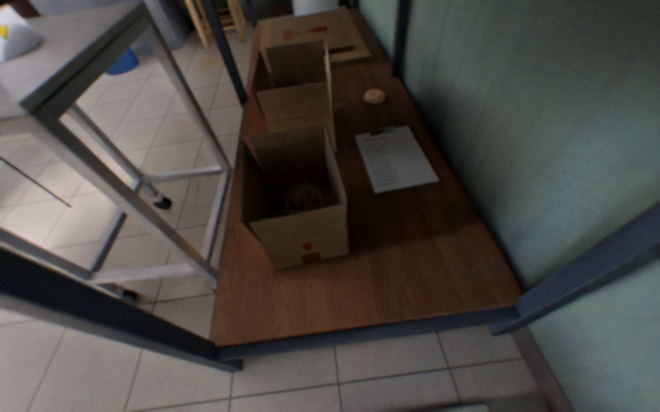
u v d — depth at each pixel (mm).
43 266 288
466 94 782
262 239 596
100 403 752
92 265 801
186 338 521
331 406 689
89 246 1105
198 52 2276
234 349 633
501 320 614
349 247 745
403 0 1040
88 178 448
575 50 447
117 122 1704
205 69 2048
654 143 361
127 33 549
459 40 776
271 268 733
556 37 477
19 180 1442
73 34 505
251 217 595
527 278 646
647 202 379
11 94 362
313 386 720
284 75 1043
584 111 448
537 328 638
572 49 452
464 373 700
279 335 624
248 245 787
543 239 578
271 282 707
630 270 415
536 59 526
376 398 688
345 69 1385
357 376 722
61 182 1389
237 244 794
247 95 1334
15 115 352
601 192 441
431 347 744
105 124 1706
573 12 441
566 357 565
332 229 619
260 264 744
